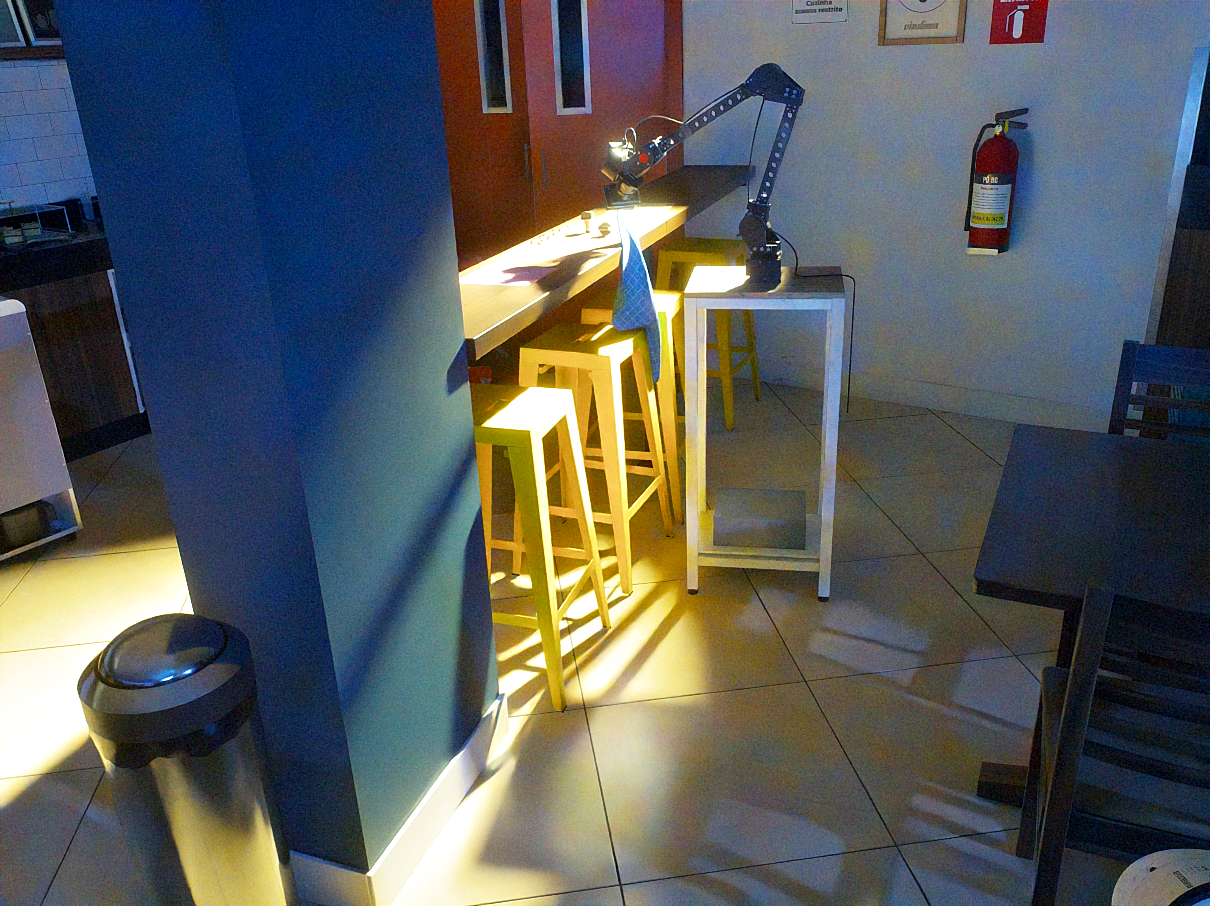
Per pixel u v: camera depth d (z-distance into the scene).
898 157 4.248
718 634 2.917
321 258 1.646
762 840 2.172
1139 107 3.698
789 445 4.207
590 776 2.382
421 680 2.108
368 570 1.872
